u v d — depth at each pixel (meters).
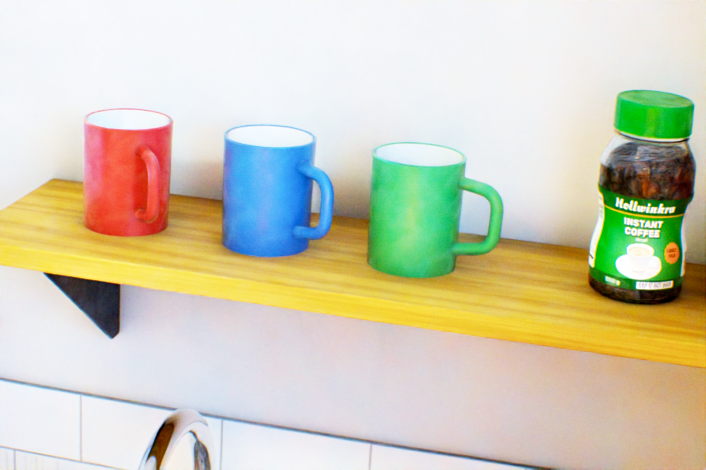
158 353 1.653
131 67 1.575
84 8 1.570
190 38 1.553
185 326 1.637
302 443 1.633
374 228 1.415
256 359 1.628
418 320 1.349
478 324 1.337
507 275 1.428
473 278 1.415
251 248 1.435
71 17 1.576
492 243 1.403
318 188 1.563
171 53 1.561
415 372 1.591
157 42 1.562
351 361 1.604
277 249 1.436
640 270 1.365
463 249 1.415
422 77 1.509
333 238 1.496
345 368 1.607
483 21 1.481
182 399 1.660
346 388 1.613
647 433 1.551
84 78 1.590
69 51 1.586
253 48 1.540
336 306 1.363
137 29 1.563
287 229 1.434
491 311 1.341
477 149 1.515
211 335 1.633
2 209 1.517
